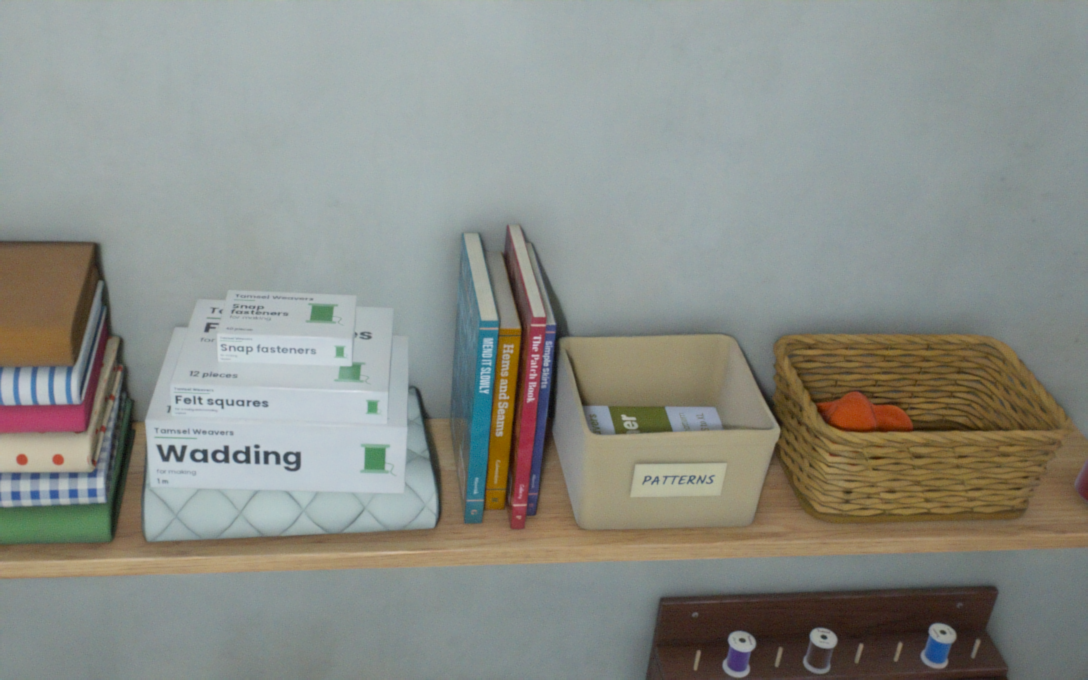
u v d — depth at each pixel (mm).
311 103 1215
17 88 1168
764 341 1430
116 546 1197
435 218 1295
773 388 1465
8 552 1178
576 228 1324
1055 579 1692
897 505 1316
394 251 1307
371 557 1224
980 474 1307
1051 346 1491
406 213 1288
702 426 1385
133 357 1327
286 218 1272
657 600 1610
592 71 1239
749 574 1609
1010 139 1342
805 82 1276
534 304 1163
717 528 1298
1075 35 1292
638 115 1269
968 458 1289
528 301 1167
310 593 1523
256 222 1270
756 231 1356
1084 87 1323
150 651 1534
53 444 1131
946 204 1372
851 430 1362
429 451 1280
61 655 1518
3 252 1189
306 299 1224
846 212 1360
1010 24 1275
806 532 1305
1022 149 1351
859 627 1666
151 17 1153
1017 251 1416
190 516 1181
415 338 1364
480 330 1156
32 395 1100
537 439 1240
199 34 1167
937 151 1337
